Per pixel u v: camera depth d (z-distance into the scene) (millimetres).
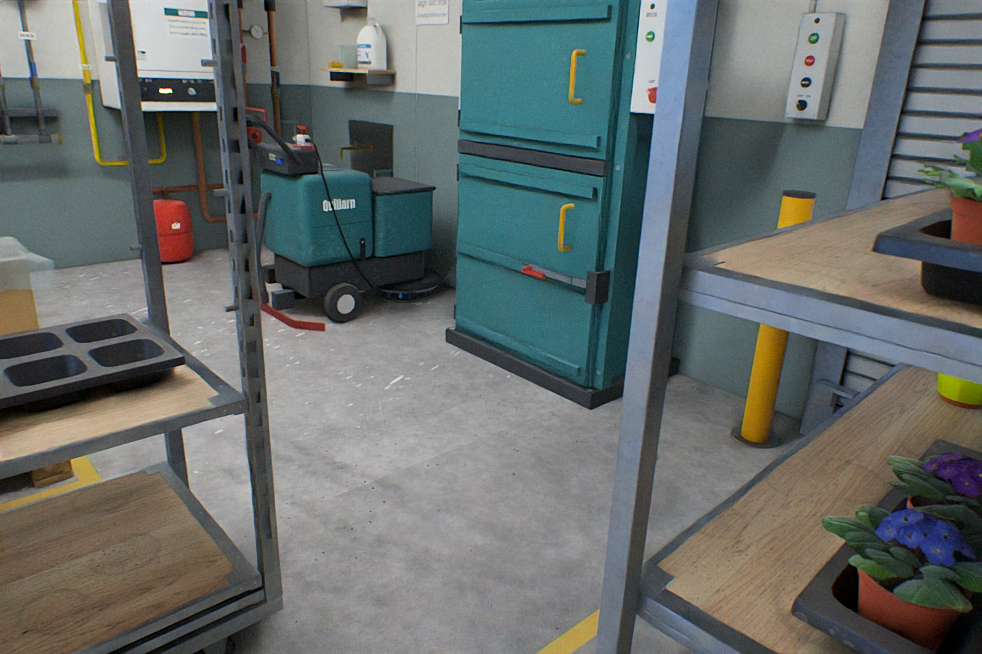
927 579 703
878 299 623
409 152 4298
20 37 3736
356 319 3633
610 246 2587
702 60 625
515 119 2762
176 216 4355
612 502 784
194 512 1590
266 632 1606
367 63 4161
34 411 1197
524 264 2853
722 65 2694
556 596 1756
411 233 3751
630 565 795
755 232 2729
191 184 4657
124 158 1520
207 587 1365
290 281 3604
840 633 720
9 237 4058
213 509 2040
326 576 1791
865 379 2458
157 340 1378
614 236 2564
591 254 2607
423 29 3971
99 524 1536
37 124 3999
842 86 2391
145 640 1280
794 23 2467
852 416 1310
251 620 1417
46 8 3881
